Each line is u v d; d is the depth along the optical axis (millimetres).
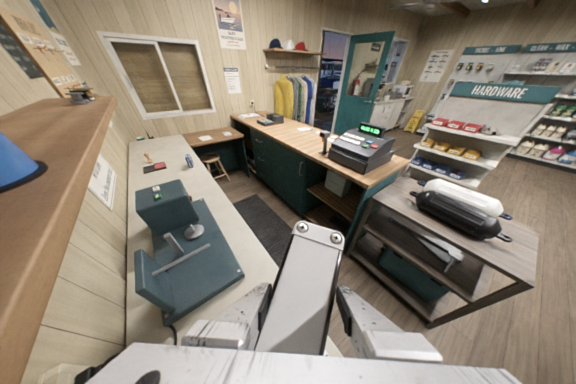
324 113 7043
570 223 2114
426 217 1013
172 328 478
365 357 67
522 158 3592
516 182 2885
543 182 2904
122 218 806
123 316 515
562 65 3058
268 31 2298
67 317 358
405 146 4154
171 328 478
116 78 1706
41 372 279
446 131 2130
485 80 3799
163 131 2166
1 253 123
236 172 2965
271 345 98
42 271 121
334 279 114
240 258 664
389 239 1244
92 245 530
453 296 1398
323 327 102
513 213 2244
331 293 110
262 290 111
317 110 7183
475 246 851
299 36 2581
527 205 2386
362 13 3040
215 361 53
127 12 1545
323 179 1861
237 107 2568
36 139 304
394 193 1205
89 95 662
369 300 1361
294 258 123
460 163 2142
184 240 691
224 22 1978
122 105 1829
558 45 3003
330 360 54
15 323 95
